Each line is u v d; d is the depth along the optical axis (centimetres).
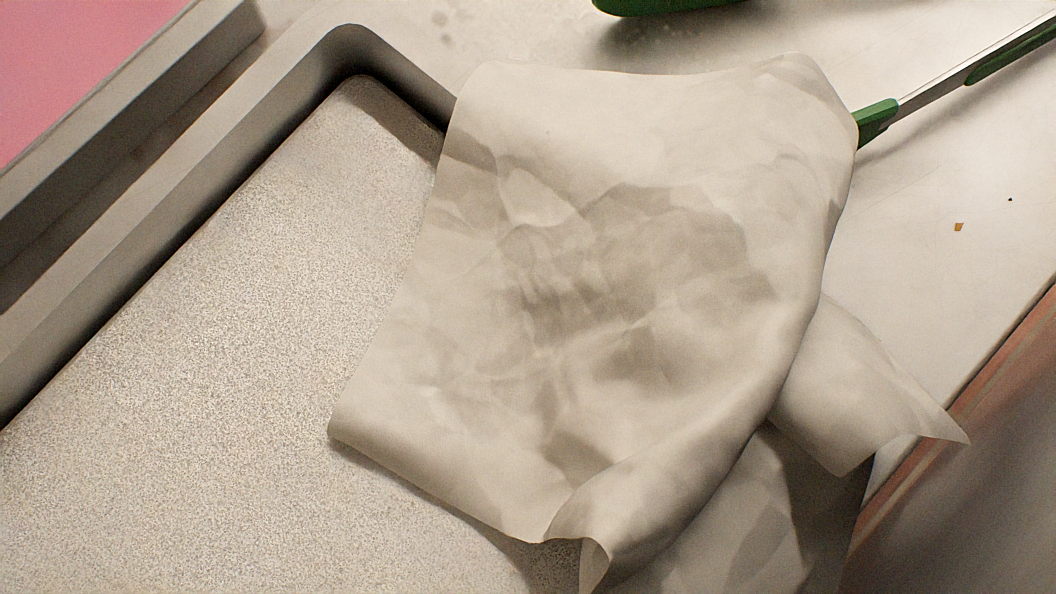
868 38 70.5
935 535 79.4
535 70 65.0
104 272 62.4
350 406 61.3
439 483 60.8
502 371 61.9
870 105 65.5
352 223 64.9
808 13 71.0
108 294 63.8
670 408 57.5
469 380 62.1
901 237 67.7
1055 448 61.1
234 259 64.6
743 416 54.9
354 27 64.7
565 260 61.0
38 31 67.4
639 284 58.2
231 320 63.8
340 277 64.2
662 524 53.5
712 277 57.7
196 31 64.9
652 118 62.9
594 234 60.7
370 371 62.4
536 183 62.1
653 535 53.4
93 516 61.6
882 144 69.0
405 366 62.6
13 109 66.4
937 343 66.2
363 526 61.1
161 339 63.7
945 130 69.1
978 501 72.8
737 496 57.9
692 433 54.5
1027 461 66.8
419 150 65.8
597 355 58.8
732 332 57.3
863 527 153.7
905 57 70.2
